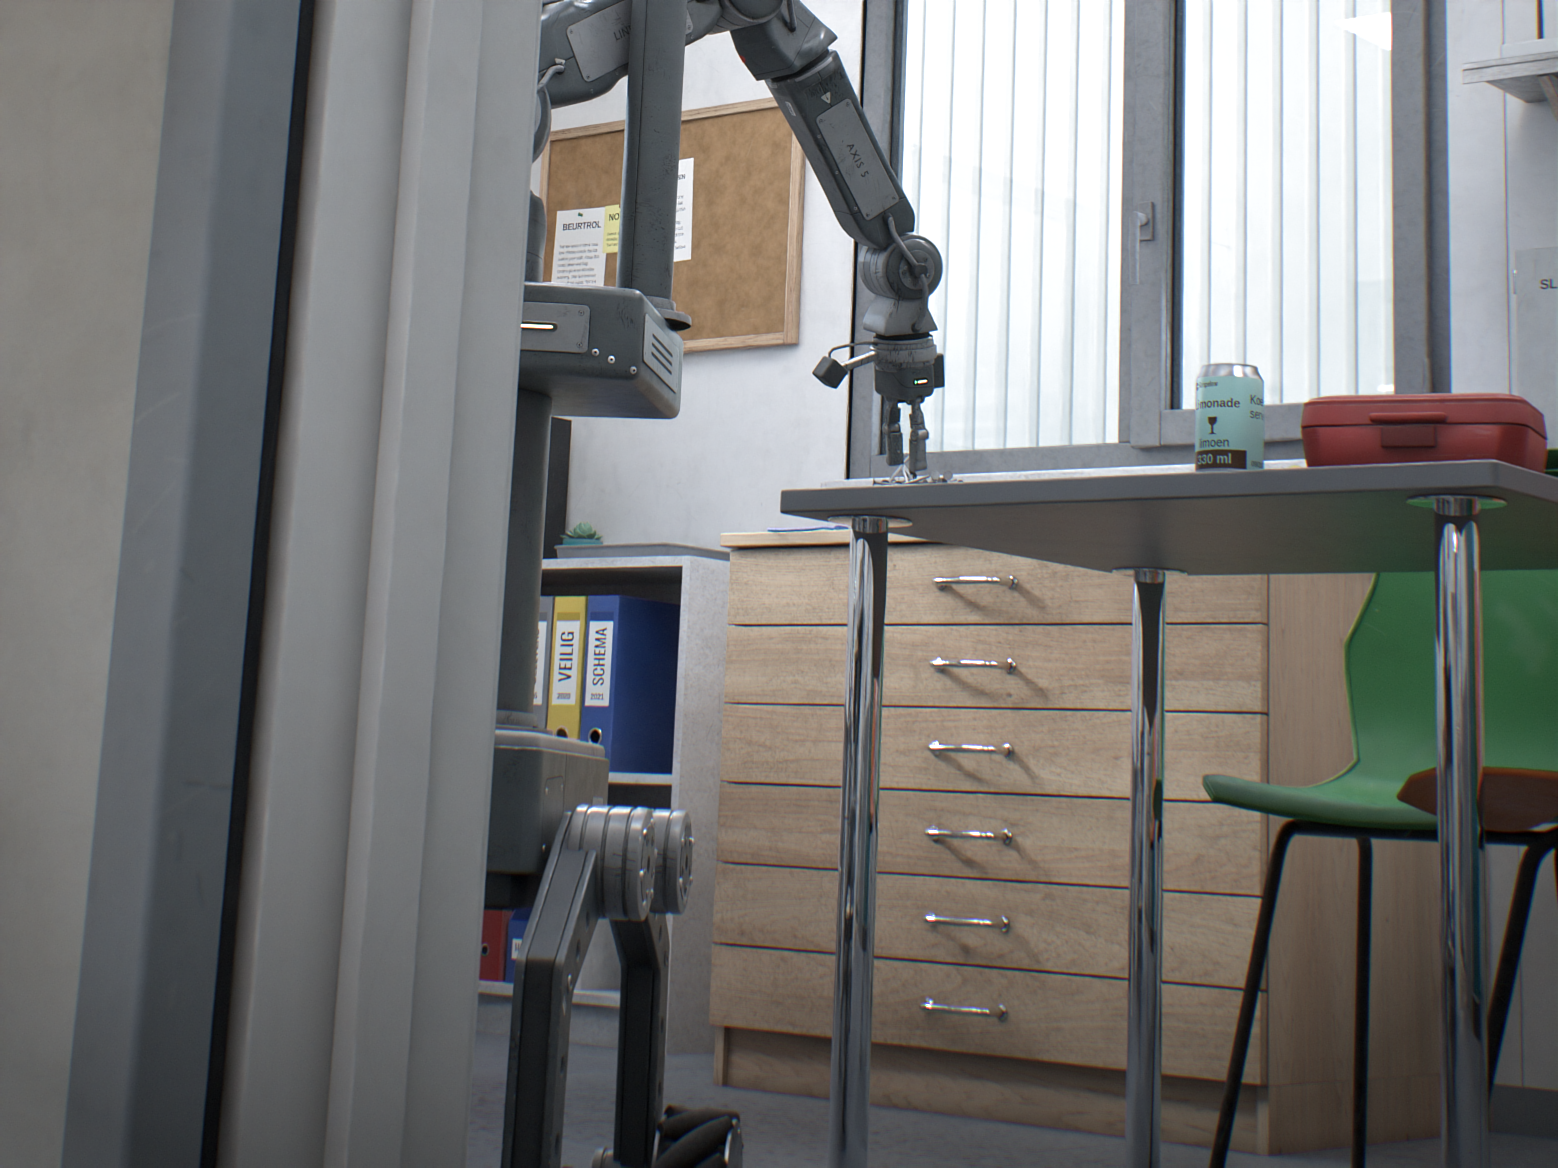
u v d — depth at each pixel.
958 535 3.137
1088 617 4.170
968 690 4.276
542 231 2.581
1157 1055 3.279
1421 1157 3.921
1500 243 4.649
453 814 1.093
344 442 1.073
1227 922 3.924
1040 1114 4.082
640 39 2.674
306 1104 1.022
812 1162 3.497
